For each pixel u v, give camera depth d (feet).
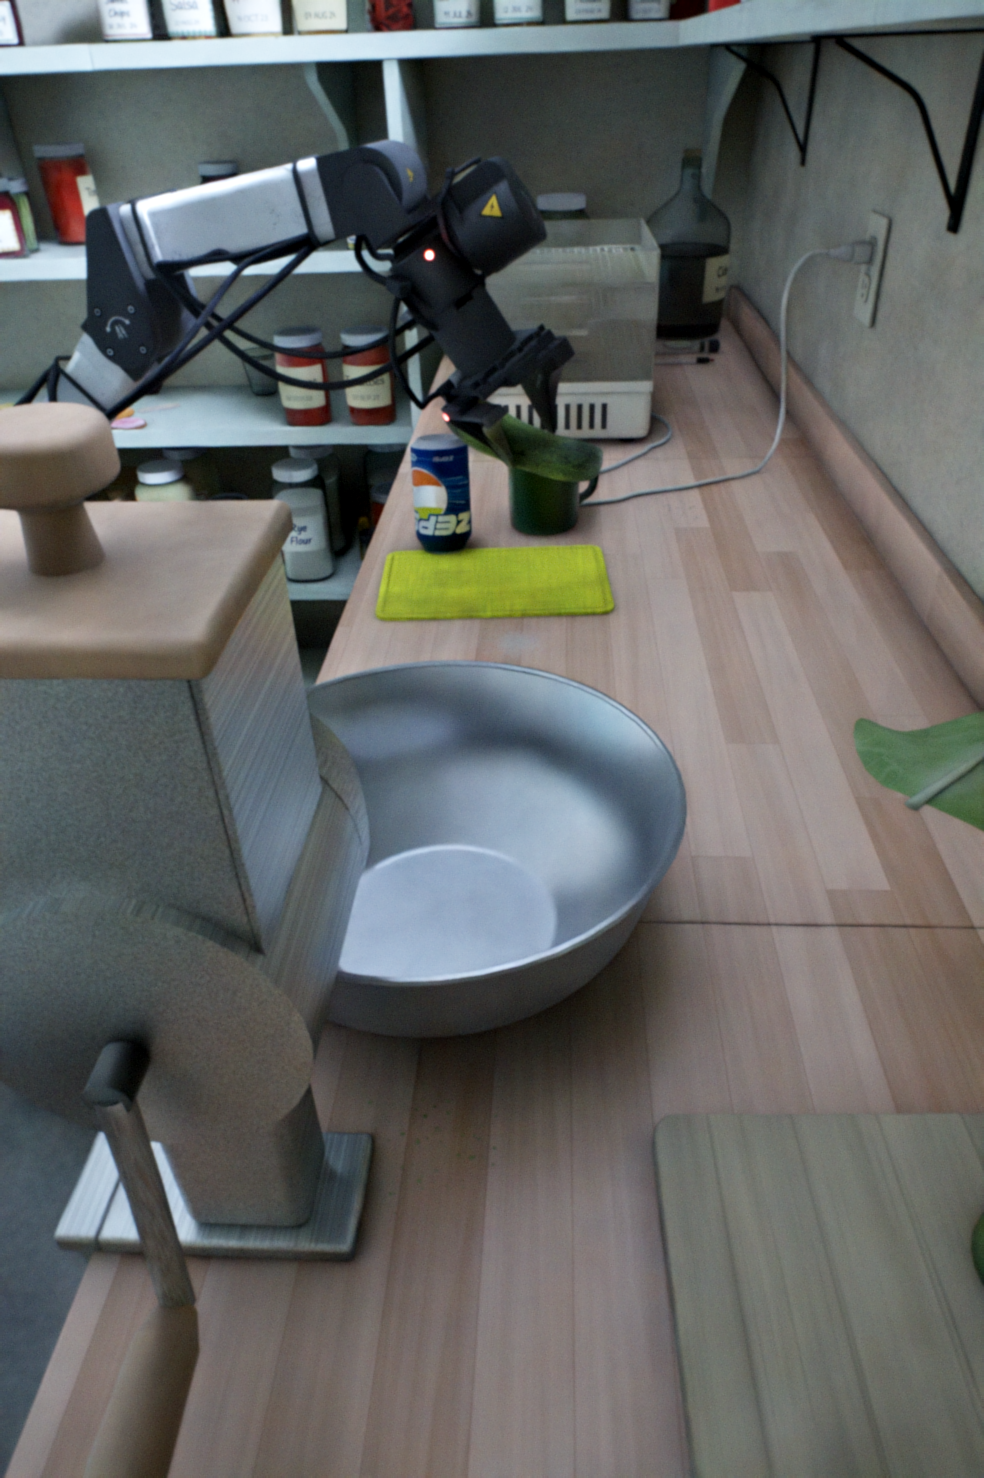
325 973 1.127
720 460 4.297
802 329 4.770
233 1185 1.407
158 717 0.845
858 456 3.716
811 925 2.007
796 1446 1.207
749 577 3.334
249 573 0.905
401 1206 1.538
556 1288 1.428
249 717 0.954
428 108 6.037
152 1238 1.115
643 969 1.920
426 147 6.069
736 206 6.252
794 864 2.154
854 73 3.947
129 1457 1.038
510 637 3.041
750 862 2.163
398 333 2.654
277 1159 1.364
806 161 4.709
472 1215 1.522
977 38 2.784
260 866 0.992
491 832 2.222
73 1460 1.270
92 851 0.941
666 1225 1.442
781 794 2.357
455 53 4.904
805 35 2.734
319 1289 1.437
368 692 2.200
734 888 2.098
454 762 2.280
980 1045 1.750
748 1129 1.563
